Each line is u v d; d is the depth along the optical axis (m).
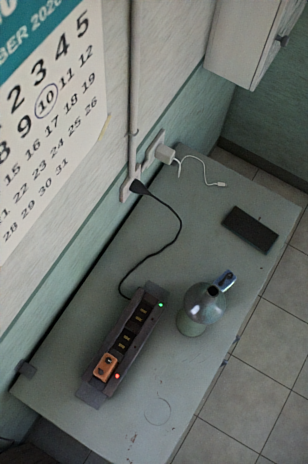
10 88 0.519
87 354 1.207
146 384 1.177
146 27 0.789
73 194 0.892
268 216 1.378
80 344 1.217
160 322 1.245
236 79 1.266
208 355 1.210
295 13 1.247
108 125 0.870
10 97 0.528
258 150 2.331
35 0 0.475
